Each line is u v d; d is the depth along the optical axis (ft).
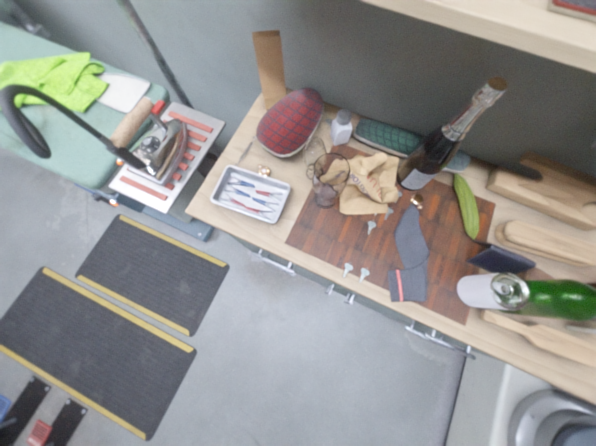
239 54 2.367
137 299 4.607
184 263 4.802
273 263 2.242
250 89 2.766
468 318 1.836
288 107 2.035
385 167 2.176
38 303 4.591
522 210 2.085
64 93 2.265
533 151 1.948
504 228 1.923
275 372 4.280
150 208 4.967
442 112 1.985
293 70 2.258
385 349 4.381
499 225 2.008
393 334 4.452
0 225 5.077
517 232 1.880
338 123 2.033
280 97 2.286
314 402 4.147
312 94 2.107
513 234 1.875
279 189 2.134
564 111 1.597
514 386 3.355
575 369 1.736
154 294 4.633
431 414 4.093
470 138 2.092
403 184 2.065
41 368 4.276
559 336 1.696
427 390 4.194
